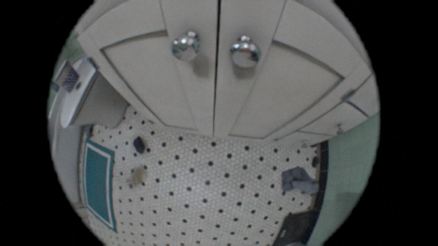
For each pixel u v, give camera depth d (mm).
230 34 113
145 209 504
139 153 639
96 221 331
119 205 481
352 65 70
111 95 540
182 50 107
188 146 667
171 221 489
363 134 234
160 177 594
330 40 67
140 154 637
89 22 62
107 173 557
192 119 413
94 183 500
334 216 222
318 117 247
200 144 672
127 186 549
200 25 106
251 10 79
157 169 611
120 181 555
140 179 577
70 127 457
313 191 486
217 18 98
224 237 454
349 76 90
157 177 592
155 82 233
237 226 486
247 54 102
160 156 640
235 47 102
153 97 299
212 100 260
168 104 328
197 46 107
